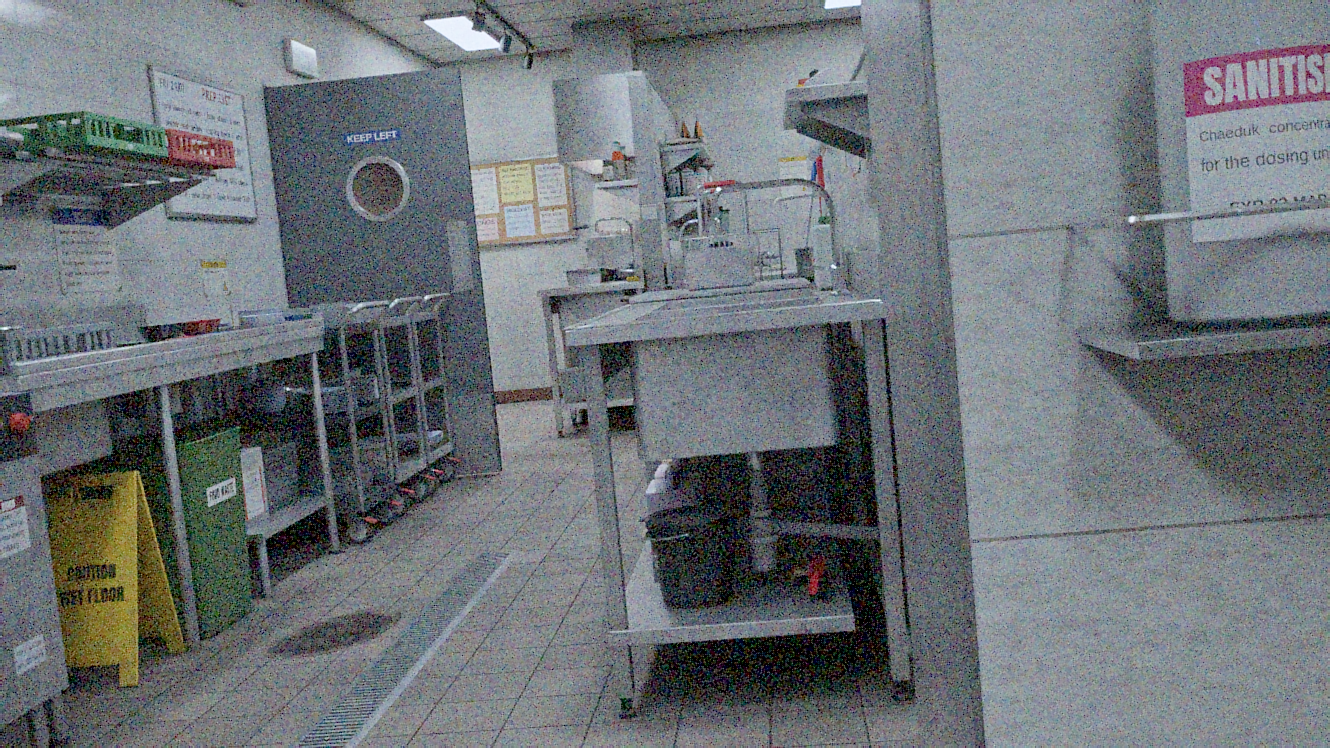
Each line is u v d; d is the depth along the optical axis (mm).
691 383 2776
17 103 4265
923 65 809
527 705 2973
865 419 4161
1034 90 808
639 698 2948
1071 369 822
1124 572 831
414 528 5264
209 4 5851
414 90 6332
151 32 5261
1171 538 827
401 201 6386
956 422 827
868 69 1601
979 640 843
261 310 5053
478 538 4938
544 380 10067
